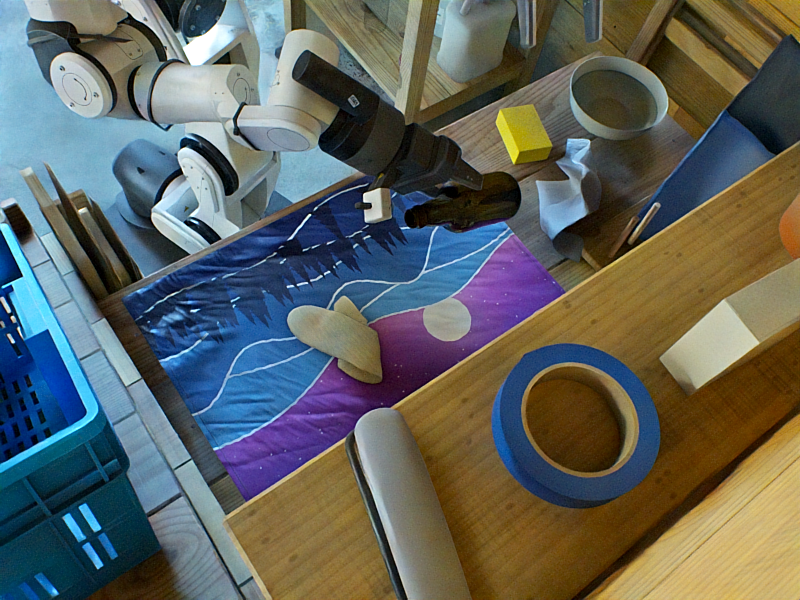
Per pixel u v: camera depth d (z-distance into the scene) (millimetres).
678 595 299
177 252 1822
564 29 2140
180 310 993
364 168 837
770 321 445
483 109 1227
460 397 503
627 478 462
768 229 602
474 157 1176
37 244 1094
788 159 641
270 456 911
